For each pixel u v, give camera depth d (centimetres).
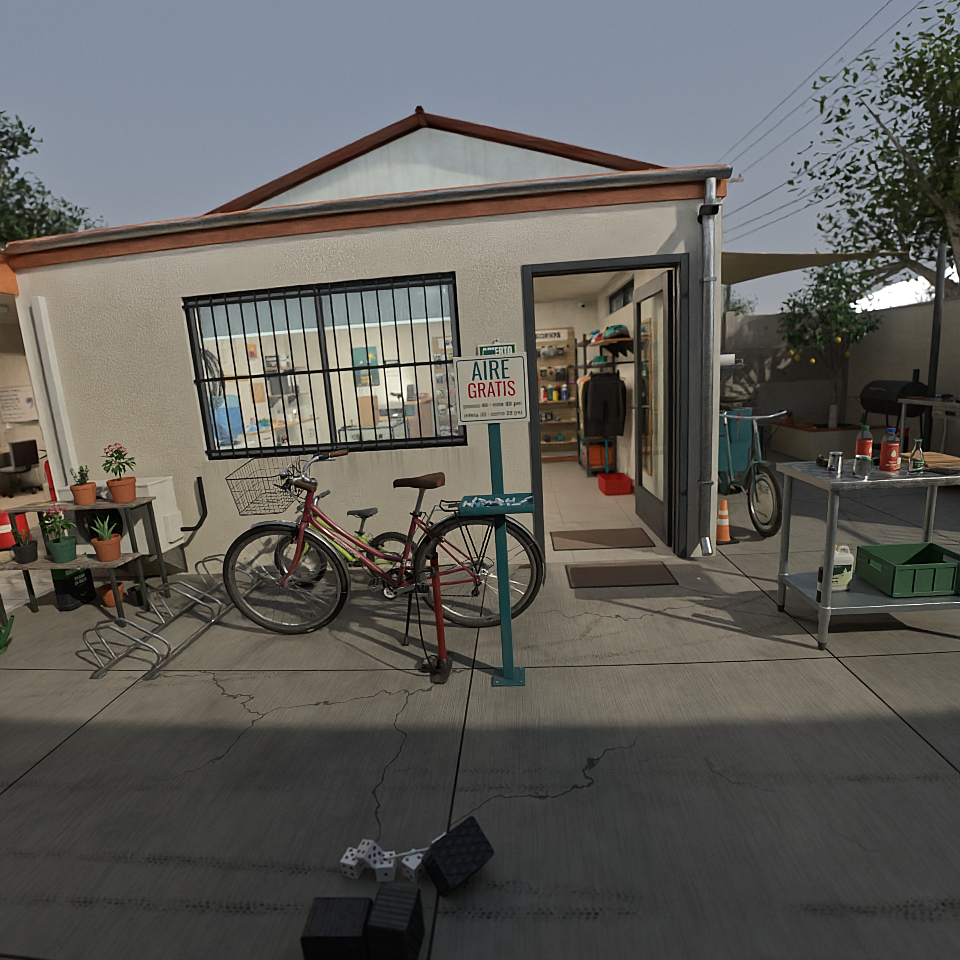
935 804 153.3
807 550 368.2
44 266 365.3
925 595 240.3
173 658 275.3
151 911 137.6
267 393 373.1
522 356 208.8
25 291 370.1
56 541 324.5
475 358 210.4
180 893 142.8
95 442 389.9
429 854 139.1
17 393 842.1
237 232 348.4
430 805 170.6
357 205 329.9
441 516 380.9
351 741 204.3
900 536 380.8
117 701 239.2
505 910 134.0
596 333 637.0
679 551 371.7
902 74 726.4
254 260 353.8
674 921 127.6
